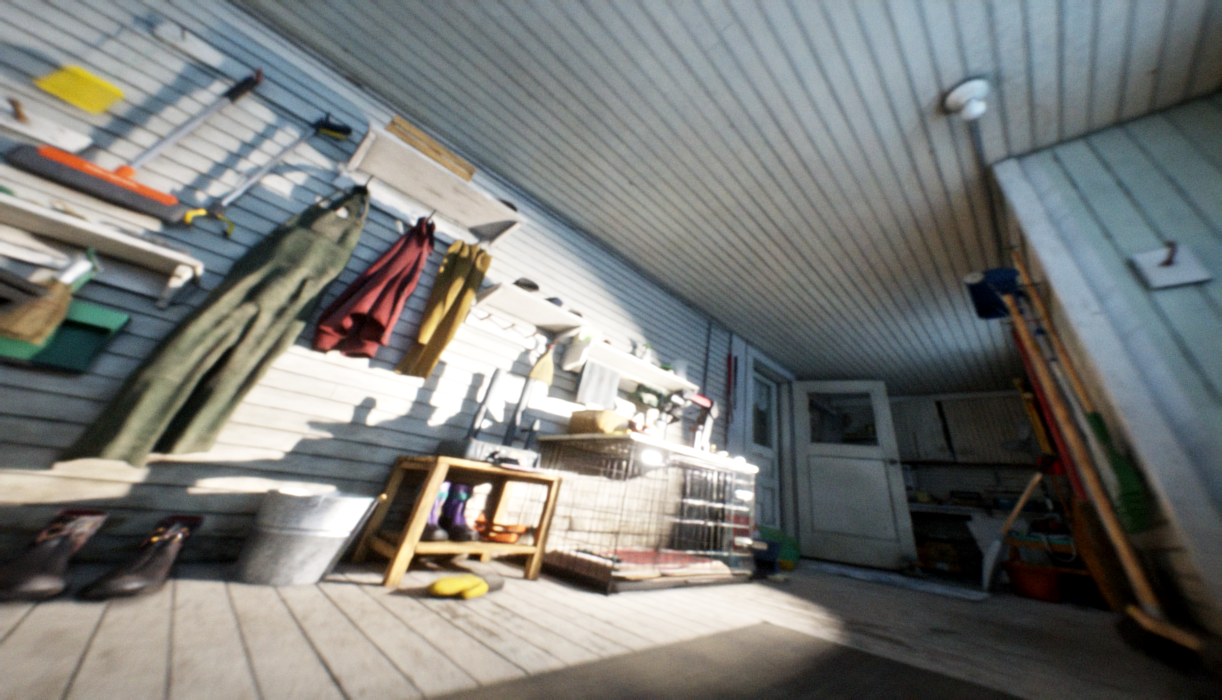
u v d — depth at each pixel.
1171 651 0.850
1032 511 3.371
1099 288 1.229
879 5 1.198
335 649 0.640
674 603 1.227
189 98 1.274
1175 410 1.009
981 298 2.076
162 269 1.087
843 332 3.276
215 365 1.106
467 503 1.420
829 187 1.875
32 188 1.006
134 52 1.208
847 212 2.009
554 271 2.224
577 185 2.087
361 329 1.391
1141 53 1.222
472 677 0.606
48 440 0.925
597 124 1.722
